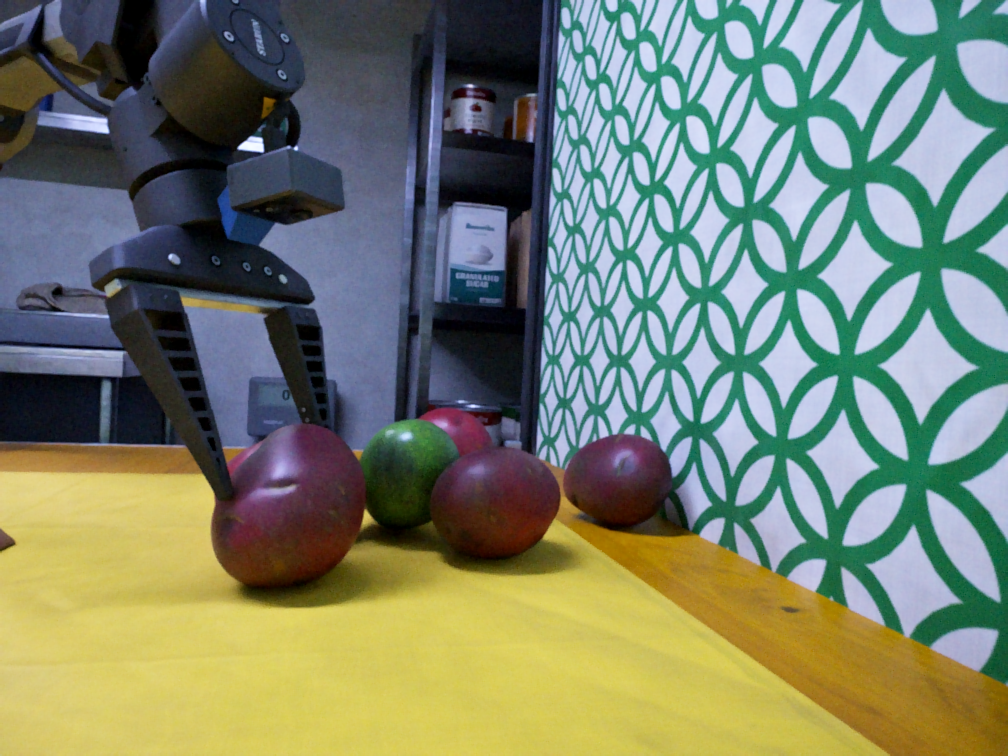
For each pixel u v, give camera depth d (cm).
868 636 32.9
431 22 163.5
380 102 196.2
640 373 62.7
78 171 179.1
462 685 25.5
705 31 54.3
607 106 73.5
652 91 63.1
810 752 22.2
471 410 154.8
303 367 40.9
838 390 38.3
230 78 34.1
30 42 43.5
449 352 203.1
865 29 37.7
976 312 30.4
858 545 36.4
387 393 199.3
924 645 32.2
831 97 40.0
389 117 196.9
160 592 33.5
